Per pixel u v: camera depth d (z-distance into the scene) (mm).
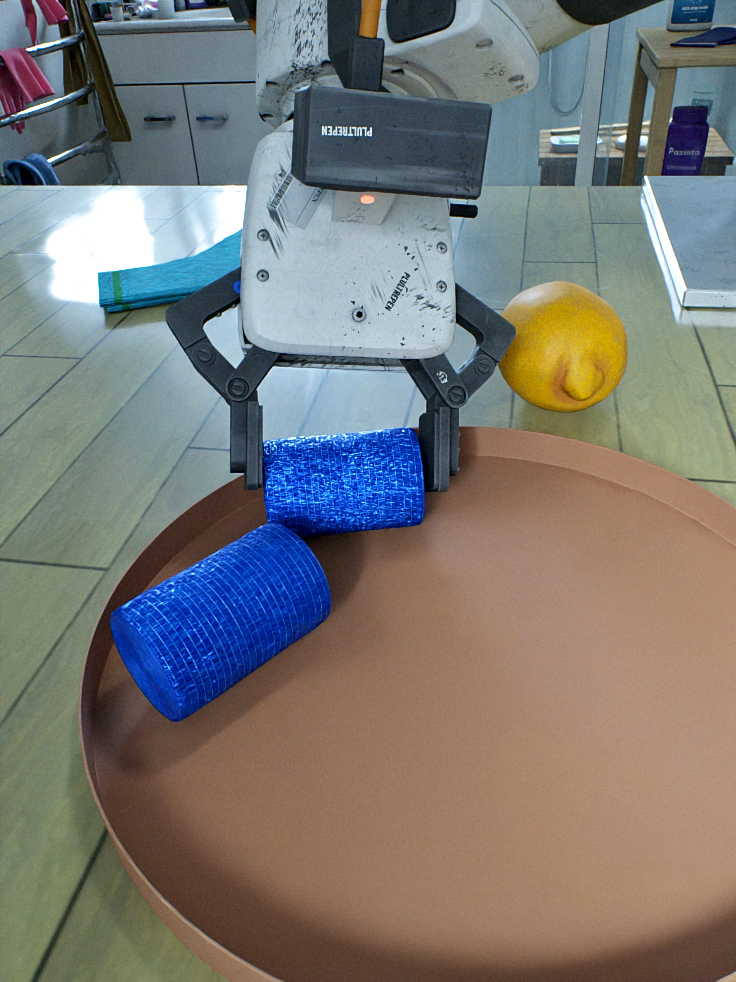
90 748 296
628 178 1760
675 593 357
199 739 304
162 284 672
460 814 274
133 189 970
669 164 1472
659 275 666
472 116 282
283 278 357
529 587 364
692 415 482
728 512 379
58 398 538
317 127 275
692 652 328
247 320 359
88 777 271
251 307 357
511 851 262
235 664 301
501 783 283
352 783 286
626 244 731
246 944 242
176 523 389
